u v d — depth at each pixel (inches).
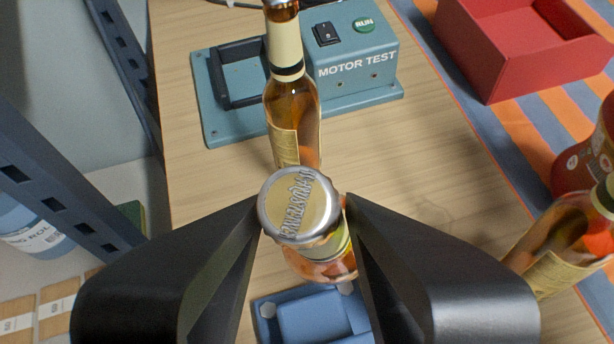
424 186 17.18
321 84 18.27
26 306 31.53
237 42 20.46
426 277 3.00
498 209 16.37
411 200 16.87
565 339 13.64
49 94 31.15
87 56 29.42
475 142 18.17
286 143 14.18
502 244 15.58
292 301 13.05
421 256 3.38
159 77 21.92
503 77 17.57
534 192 16.61
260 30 23.38
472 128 18.55
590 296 14.28
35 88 30.37
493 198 16.64
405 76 20.62
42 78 29.85
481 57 18.25
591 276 14.65
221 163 18.58
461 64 20.06
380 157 18.12
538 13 22.11
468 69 19.57
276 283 15.43
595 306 14.09
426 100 19.68
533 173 17.08
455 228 16.07
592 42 17.29
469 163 17.61
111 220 16.01
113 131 36.16
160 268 3.15
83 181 14.52
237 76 20.73
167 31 23.97
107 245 18.44
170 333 2.73
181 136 19.61
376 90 19.52
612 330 13.64
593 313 13.98
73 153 37.00
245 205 4.98
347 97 19.42
